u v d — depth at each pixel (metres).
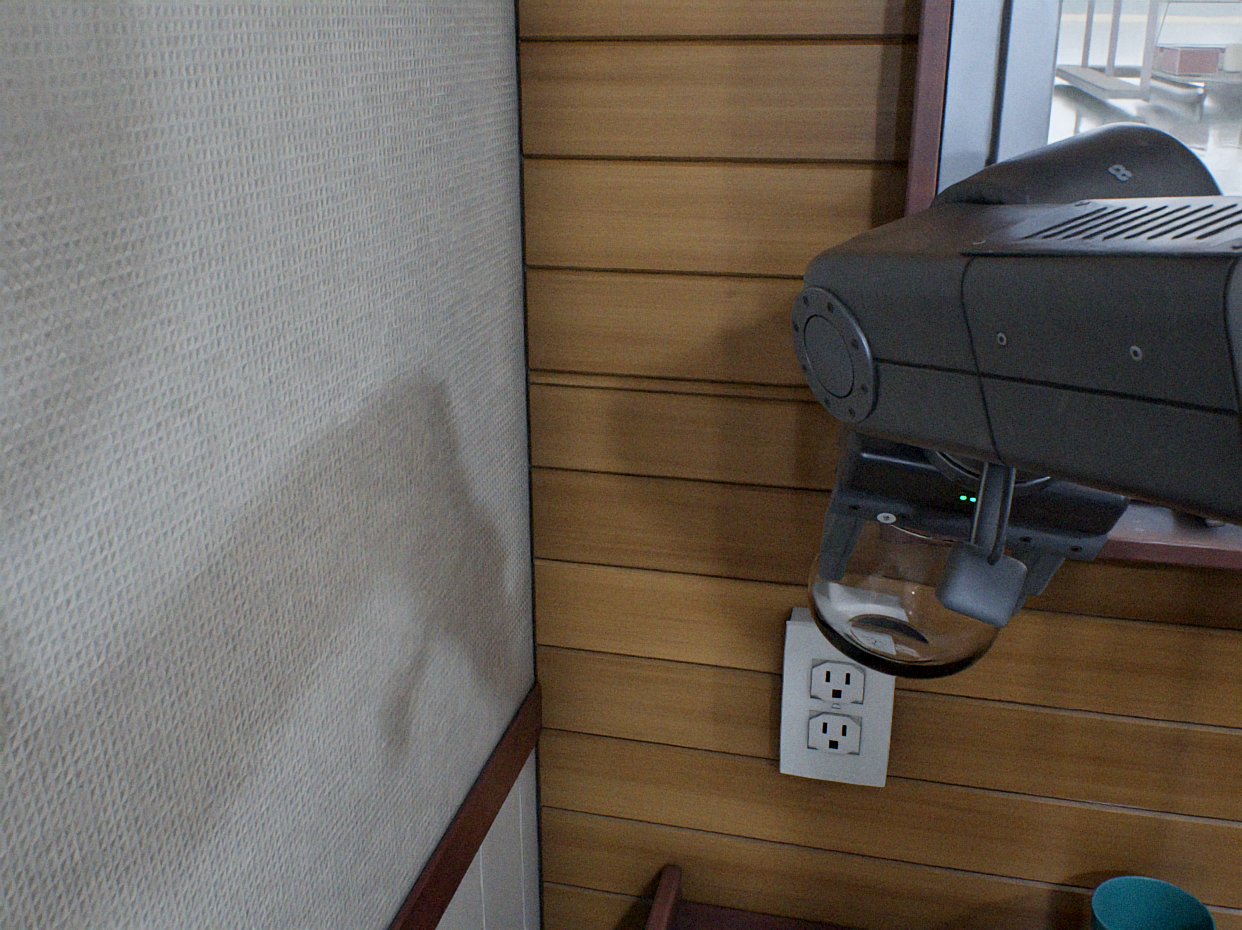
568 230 0.783
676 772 0.903
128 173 0.393
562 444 0.835
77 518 0.382
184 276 0.428
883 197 0.728
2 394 0.346
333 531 0.559
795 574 0.825
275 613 0.512
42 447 0.364
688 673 0.872
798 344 0.404
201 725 0.463
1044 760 0.826
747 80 0.725
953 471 0.479
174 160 0.417
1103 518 0.490
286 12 0.481
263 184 0.475
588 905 0.966
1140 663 0.786
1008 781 0.838
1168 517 0.720
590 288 0.792
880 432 0.381
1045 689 0.808
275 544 0.507
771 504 0.812
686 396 0.803
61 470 0.373
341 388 0.555
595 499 0.843
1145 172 0.381
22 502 0.357
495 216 0.740
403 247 0.610
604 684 0.893
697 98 0.735
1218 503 0.259
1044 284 0.287
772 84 0.722
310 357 0.524
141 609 0.420
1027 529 0.509
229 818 0.489
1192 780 0.804
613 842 0.939
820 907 0.912
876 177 0.725
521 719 0.861
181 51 0.415
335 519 0.560
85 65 0.368
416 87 0.610
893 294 0.344
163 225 0.414
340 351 0.551
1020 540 0.517
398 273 0.606
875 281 0.352
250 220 0.468
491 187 0.729
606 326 0.798
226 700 0.480
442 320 0.669
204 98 0.431
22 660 0.363
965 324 0.319
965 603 0.424
